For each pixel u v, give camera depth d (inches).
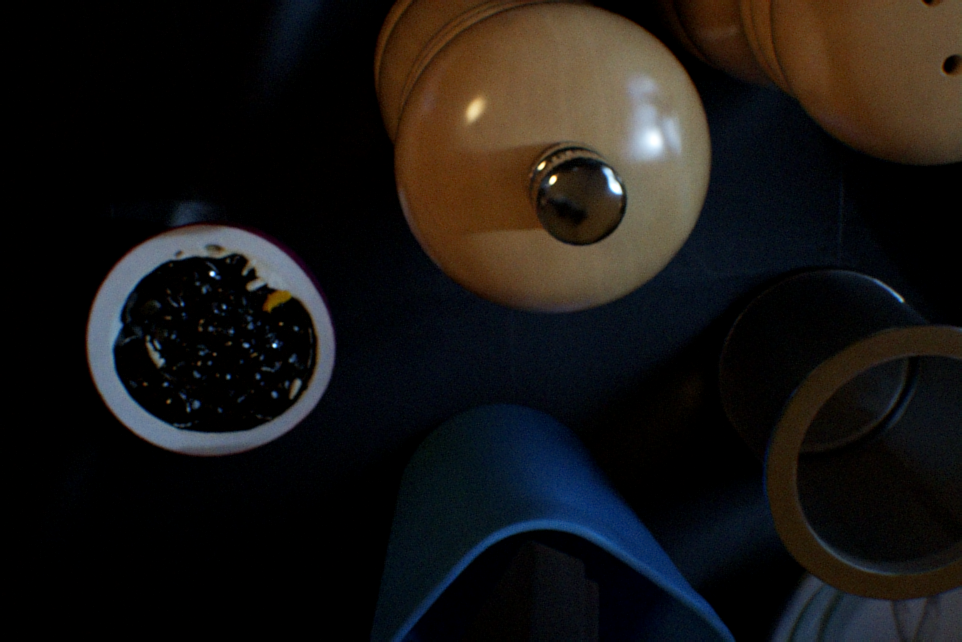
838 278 14.30
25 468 14.71
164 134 13.91
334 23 13.76
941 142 9.48
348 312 14.53
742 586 15.71
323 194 14.19
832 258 14.78
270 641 15.44
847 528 13.61
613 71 9.07
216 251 13.18
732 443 15.25
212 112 13.89
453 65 9.22
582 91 9.01
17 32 13.55
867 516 13.89
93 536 14.96
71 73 13.69
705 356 14.96
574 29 9.15
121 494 14.86
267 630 15.41
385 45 12.69
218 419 13.58
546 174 8.52
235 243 13.15
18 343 14.35
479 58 9.14
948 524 13.25
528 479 12.15
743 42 11.88
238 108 13.90
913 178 14.62
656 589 13.23
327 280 14.43
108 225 14.11
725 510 15.45
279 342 13.47
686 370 14.98
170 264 13.17
